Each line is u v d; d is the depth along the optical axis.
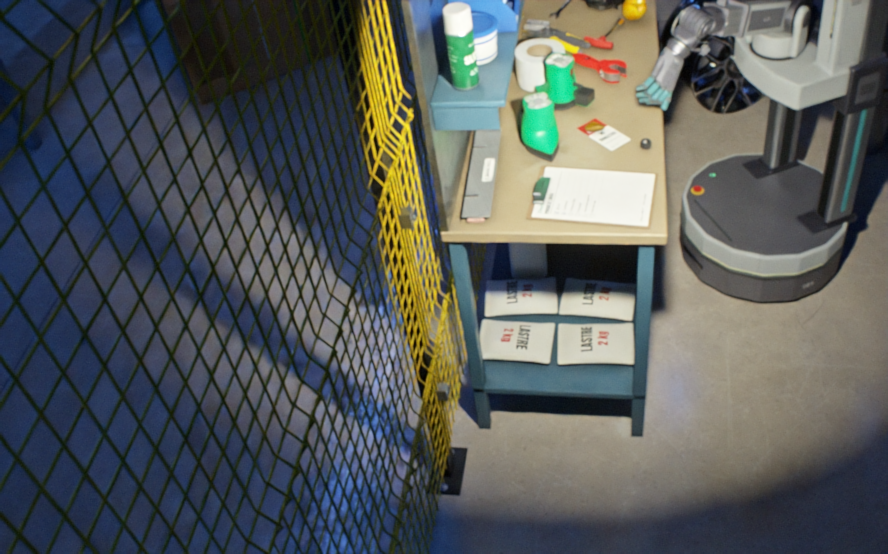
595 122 2.475
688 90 4.121
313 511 2.764
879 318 2.965
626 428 2.812
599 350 2.712
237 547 2.706
